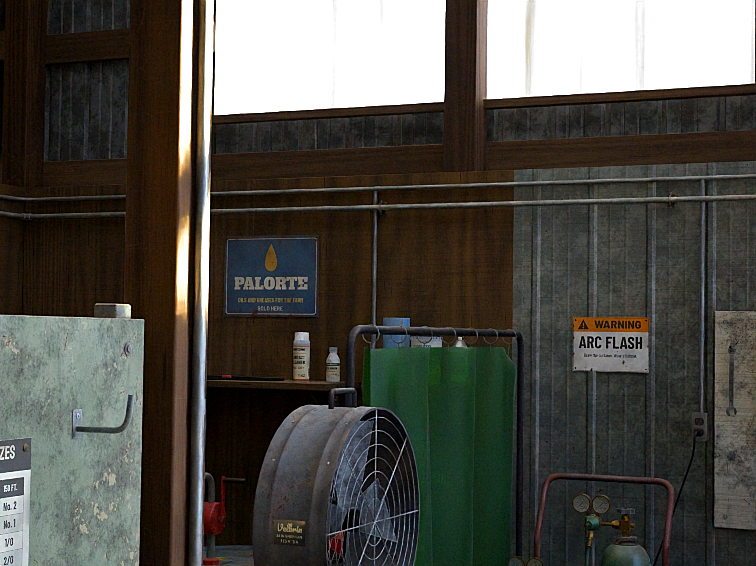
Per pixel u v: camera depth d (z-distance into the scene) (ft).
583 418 18.232
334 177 19.825
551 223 18.516
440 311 19.096
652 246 17.945
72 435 5.861
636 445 17.940
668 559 16.821
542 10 19.356
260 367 20.171
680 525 17.675
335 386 18.714
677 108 18.546
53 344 5.754
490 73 19.622
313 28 20.768
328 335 19.758
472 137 19.058
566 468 18.291
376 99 20.313
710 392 17.575
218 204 20.564
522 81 19.428
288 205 20.100
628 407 18.002
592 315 18.222
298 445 11.672
